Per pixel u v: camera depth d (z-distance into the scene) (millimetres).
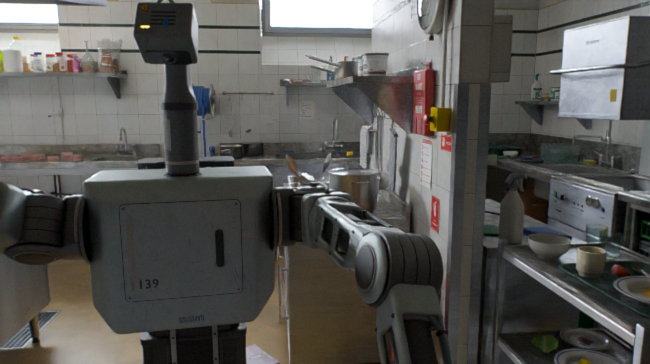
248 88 5044
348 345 2428
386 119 2898
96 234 848
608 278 1493
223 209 874
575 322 1979
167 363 1097
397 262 593
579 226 3347
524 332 1865
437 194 2019
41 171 4302
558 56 4896
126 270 854
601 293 1365
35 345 2943
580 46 3312
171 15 798
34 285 2884
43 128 4887
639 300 1322
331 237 806
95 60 4839
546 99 4721
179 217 860
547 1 5086
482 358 1959
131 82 4909
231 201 876
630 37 2878
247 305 914
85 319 3291
